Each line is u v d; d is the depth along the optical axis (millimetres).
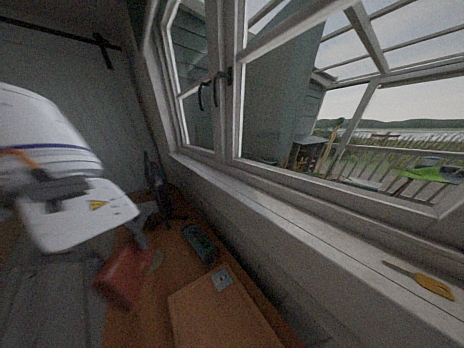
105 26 855
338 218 238
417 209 181
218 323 294
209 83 404
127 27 762
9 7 719
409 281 152
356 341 210
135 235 205
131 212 209
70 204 170
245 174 420
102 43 905
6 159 141
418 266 168
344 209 233
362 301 189
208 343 267
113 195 202
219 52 340
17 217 677
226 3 299
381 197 208
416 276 155
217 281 369
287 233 225
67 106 952
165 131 881
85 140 1082
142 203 770
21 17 754
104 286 159
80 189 136
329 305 240
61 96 918
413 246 174
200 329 285
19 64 782
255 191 369
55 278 916
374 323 186
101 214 185
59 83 890
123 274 173
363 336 206
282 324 294
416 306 130
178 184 1091
